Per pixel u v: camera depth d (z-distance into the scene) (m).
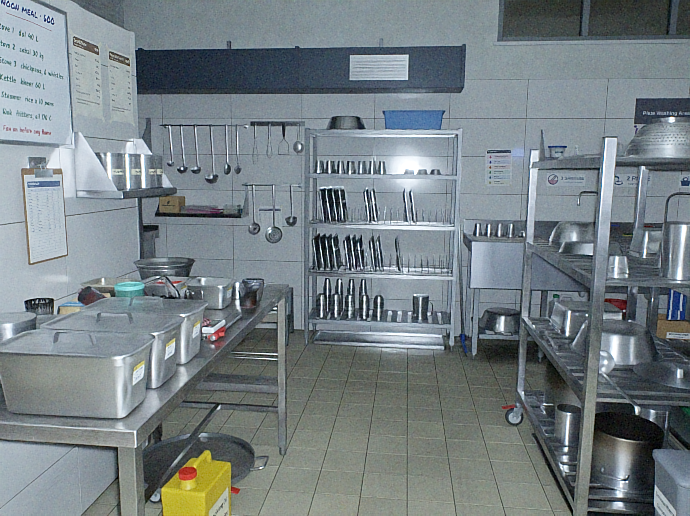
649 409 2.480
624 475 2.195
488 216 4.781
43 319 1.835
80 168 2.233
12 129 1.860
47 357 1.235
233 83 4.539
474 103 4.663
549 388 2.867
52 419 1.261
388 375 4.010
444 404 3.523
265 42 4.778
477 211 4.786
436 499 2.503
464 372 4.086
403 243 4.894
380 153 4.805
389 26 4.649
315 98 4.799
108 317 1.536
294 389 3.736
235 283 2.507
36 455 2.050
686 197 4.586
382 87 4.416
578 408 2.581
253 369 4.101
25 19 1.908
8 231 1.873
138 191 2.355
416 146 4.764
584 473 2.049
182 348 1.606
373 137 4.793
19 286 1.935
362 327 5.043
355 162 4.840
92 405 1.257
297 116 4.838
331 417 3.320
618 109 4.547
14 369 1.252
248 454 2.649
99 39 2.389
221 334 1.858
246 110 4.878
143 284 1.814
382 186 4.844
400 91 4.588
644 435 2.209
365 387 3.784
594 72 4.526
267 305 2.350
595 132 4.591
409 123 4.383
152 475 2.459
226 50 4.508
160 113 4.966
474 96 4.655
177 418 3.285
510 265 4.179
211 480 2.058
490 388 3.790
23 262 1.951
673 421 2.837
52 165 2.096
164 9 4.831
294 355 4.419
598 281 1.945
